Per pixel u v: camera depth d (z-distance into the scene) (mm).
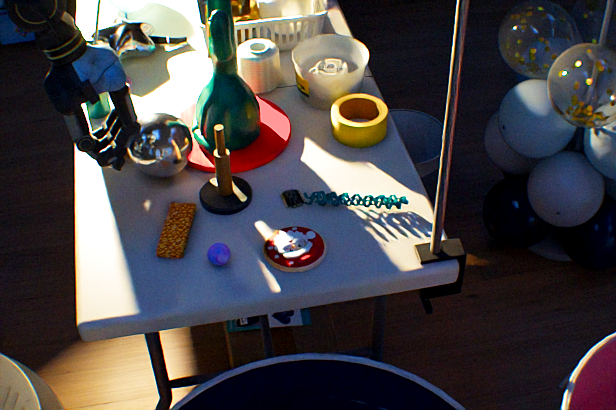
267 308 1328
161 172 1470
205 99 1522
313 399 1469
